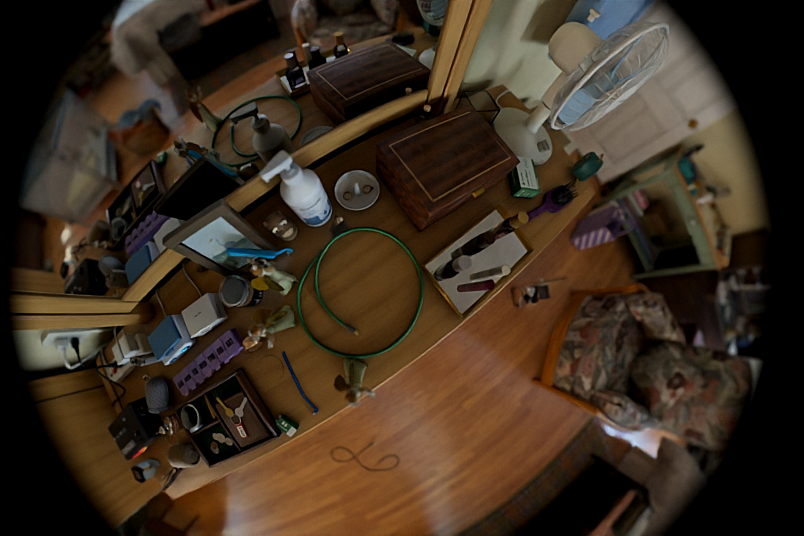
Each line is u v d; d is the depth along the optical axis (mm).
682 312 1043
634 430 670
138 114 125
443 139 384
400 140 376
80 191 120
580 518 771
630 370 819
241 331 399
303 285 423
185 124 174
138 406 306
